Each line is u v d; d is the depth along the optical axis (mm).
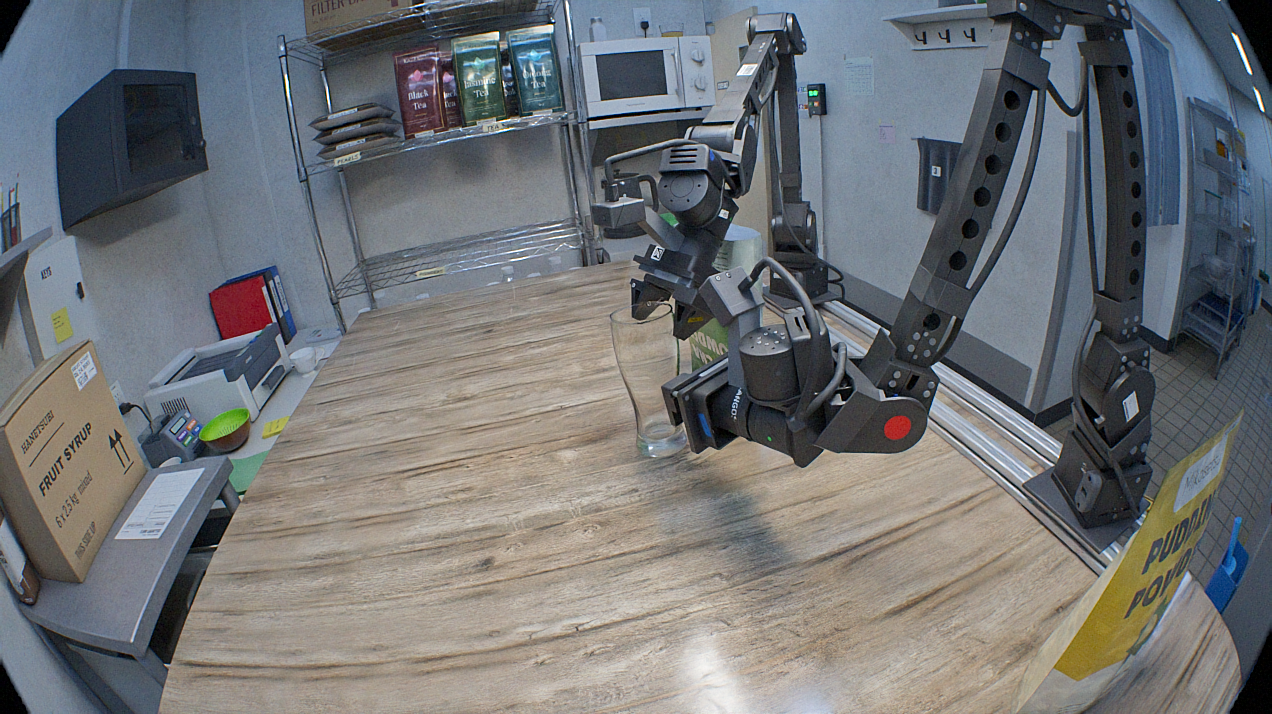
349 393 995
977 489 550
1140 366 337
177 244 1419
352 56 1598
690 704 382
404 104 1397
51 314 681
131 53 957
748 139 577
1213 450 181
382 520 635
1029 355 1858
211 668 394
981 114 314
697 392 487
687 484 649
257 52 1470
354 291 1961
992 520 500
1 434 328
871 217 2786
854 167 2816
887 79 2306
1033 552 441
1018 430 594
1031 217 1695
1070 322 1703
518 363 1032
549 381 947
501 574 541
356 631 468
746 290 456
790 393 415
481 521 623
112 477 655
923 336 387
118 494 661
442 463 745
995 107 298
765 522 570
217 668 396
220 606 482
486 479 701
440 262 2007
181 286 1436
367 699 392
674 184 534
